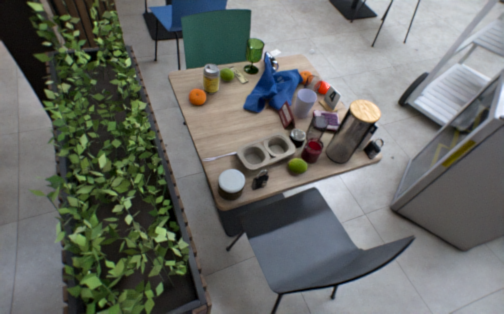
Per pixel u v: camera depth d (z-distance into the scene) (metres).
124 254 0.934
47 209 1.642
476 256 1.848
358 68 2.841
